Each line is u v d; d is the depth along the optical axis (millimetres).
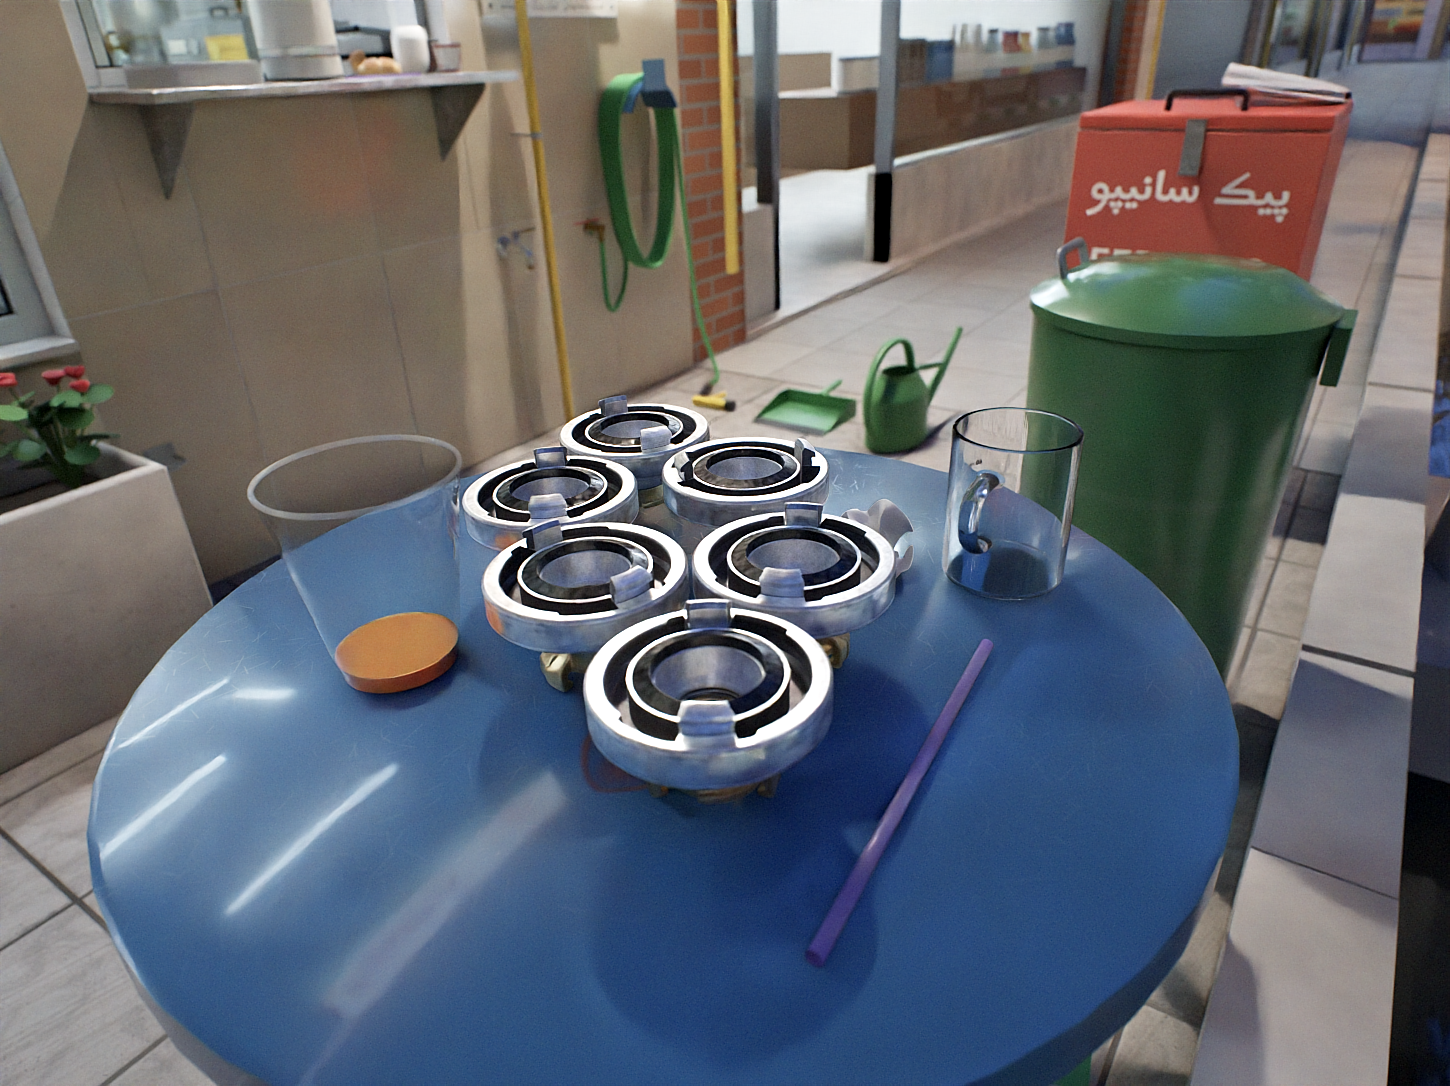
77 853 1372
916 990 310
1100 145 1960
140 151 1758
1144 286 1183
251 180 1939
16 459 1561
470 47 2297
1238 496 1219
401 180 2226
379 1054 297
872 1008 305
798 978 315
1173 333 1120
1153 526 1244
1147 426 1187
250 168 1932
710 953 325
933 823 375
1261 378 1137
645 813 386
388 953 330
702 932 333
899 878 351
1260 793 1395
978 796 388
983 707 439
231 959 330
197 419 1962
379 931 339
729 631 399
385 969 324
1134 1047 1051
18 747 1542
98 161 1707
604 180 2785
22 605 1499
